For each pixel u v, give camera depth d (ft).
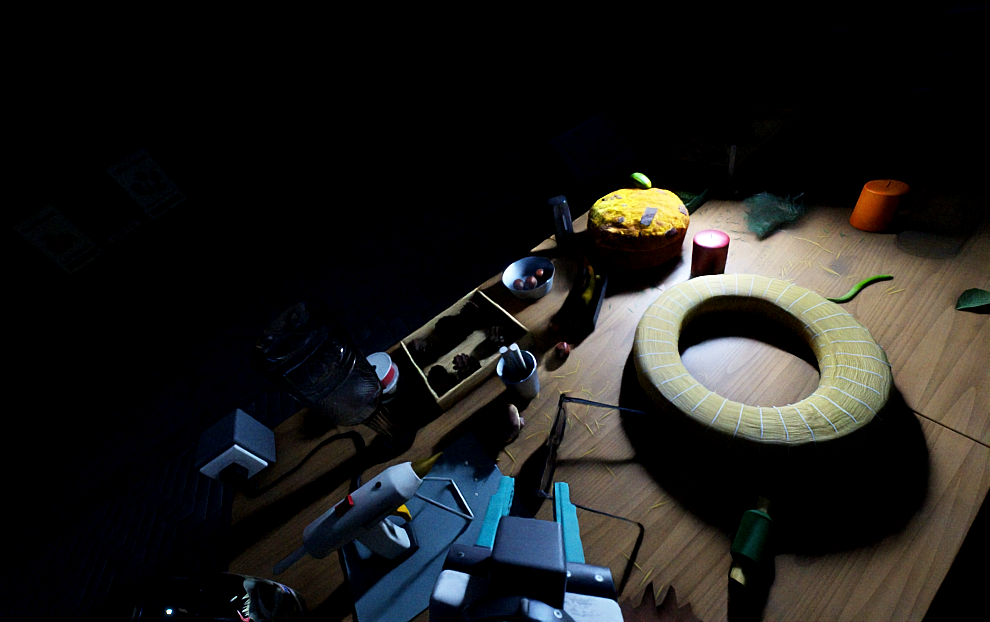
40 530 6.024
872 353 1.008
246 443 1.744
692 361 1.448
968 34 7.523
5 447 9.557
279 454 1.940
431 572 1.178
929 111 1.767
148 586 0.754
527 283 2.216
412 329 6.641
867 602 0.707
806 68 9.567
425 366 2.060
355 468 1.684
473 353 1.999
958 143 1.445
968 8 2.799
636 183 2.051
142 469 6.372
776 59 11.184
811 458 0.913
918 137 1.834
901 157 1.613
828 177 1.961
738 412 1.070
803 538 0.856
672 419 1.205
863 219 1.528
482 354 1.967
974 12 2.737
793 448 0.929
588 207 4.039
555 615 0.333
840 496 0.886
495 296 2.349
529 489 1.313
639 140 9.538
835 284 1.410
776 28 10.966
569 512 0.656
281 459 1.903
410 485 1.053
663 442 1.245
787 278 1.547
